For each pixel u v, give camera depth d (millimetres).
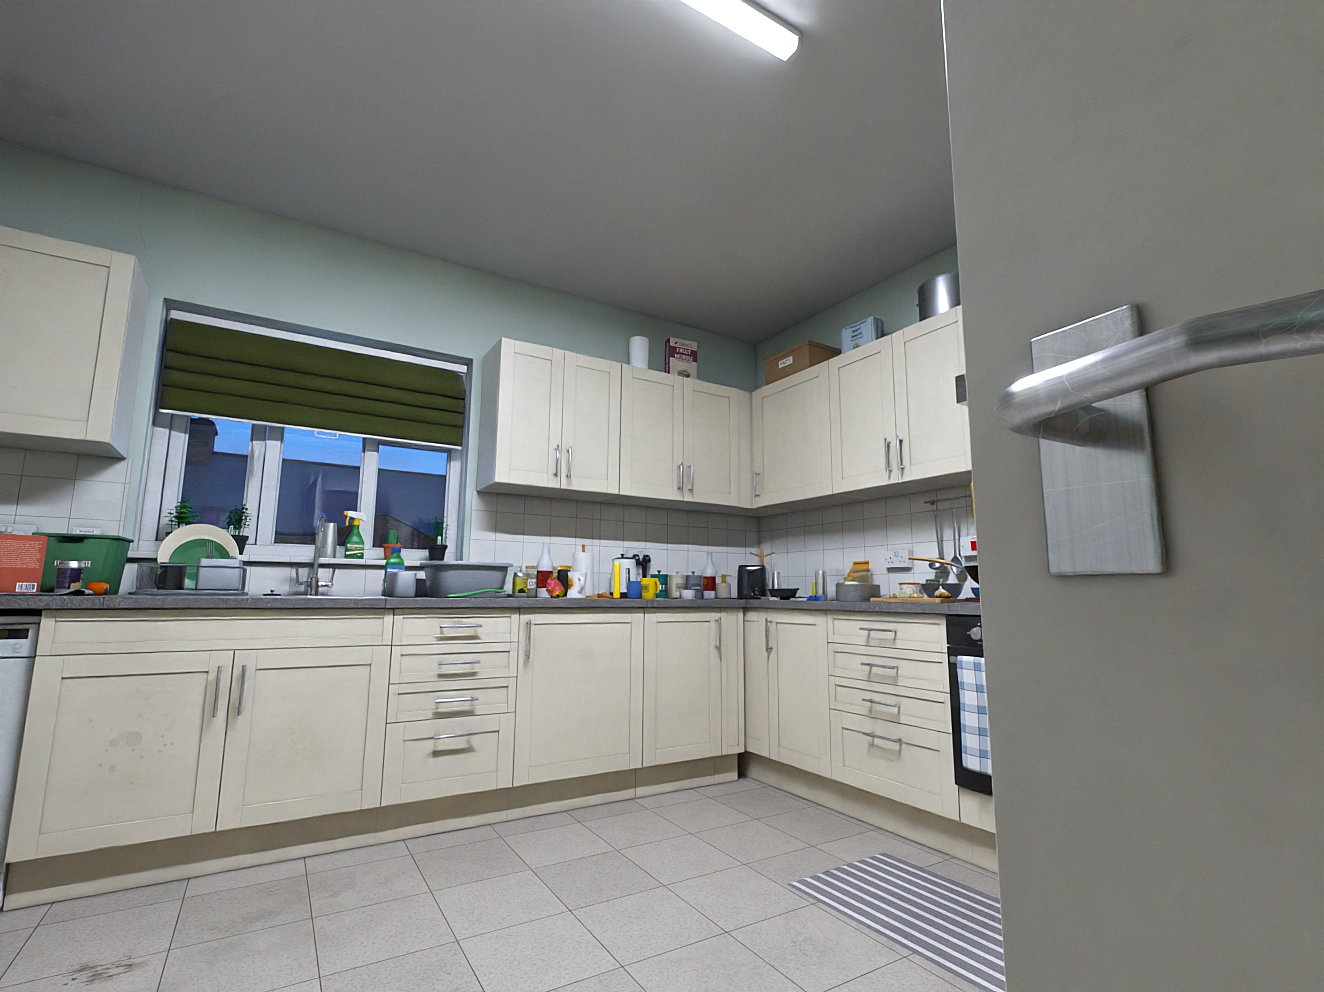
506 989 1504
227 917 1825
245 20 1930
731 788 3086
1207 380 226
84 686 1953
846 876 2116
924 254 3204
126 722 1994
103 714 1968
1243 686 211
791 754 2949
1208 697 219
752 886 2049
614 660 2888
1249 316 167
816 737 2834
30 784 1863
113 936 1720
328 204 2840
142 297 2535
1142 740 236
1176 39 243
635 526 3700
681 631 3090
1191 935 219
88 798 1928
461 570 2619
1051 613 269
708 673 3142
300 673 2250
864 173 2596
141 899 1927
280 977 1543
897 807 2512
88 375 2260
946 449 2704
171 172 2634
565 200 2793
